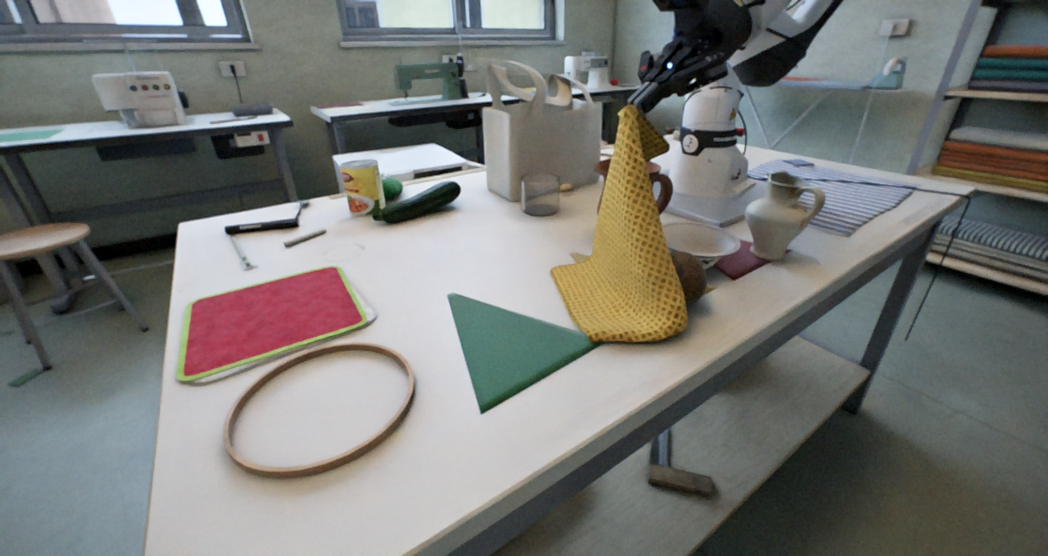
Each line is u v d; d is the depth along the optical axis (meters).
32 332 1.554
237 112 2.214
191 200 2.368
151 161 2.407
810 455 1.239
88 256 1.644
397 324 0.552
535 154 0.950
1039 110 2.022
